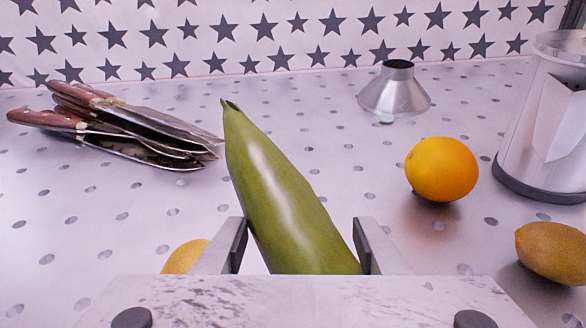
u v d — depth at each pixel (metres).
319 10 0.633
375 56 0.687
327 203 0.368
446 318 0.057
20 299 0.285
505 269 0.291
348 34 0.660
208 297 0.063
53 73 0.657
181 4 0.610
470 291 0.064
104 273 0.304
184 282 0.068
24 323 0.267
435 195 0.337
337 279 0.068
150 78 0.676
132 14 0.613
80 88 0.544
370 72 0.684
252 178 0.154
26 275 0.305
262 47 0.661
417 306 0.060
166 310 0.060
